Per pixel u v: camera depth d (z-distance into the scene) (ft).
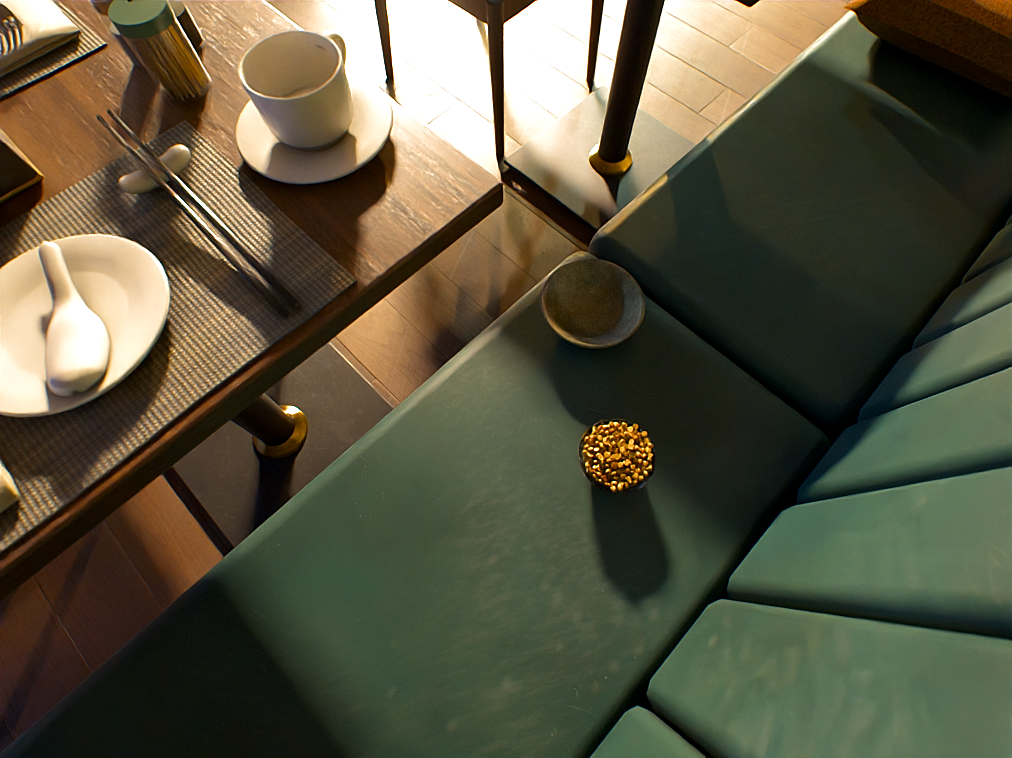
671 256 2.569
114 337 1.312
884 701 0.929
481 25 5.610
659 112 5.078
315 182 1.494
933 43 2.902
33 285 1.371
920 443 1.523
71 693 1.873
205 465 3.654
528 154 4.778
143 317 1.322
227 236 1.410
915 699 0.882
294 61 1.530
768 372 2.354
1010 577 0.919
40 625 3.326
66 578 3.436
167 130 1.633
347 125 1.531
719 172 2.780
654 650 1.894
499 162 4.839
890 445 1.663
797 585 1.474
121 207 1.513
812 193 2.719
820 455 2.185
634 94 4.022
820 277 2.515
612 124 4.291
